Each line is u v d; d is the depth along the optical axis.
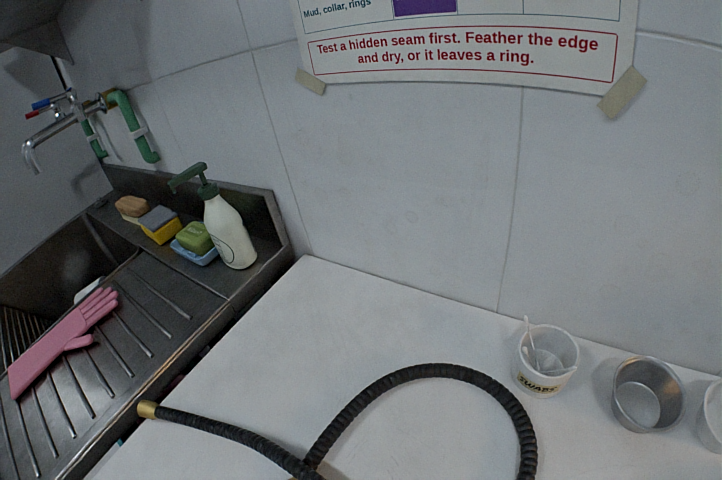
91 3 0.440
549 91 0.216
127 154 0.767
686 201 0.196
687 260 0.219
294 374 0.372
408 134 0.312
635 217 0.231
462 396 0.318
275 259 0.527
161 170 0.691
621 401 0.266
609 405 0.269
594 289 0.296
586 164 0.233
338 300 0.454
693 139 0.169
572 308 0.327
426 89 0.272
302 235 0.526
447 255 0.385
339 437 0.306
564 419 0.273
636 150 0.202
